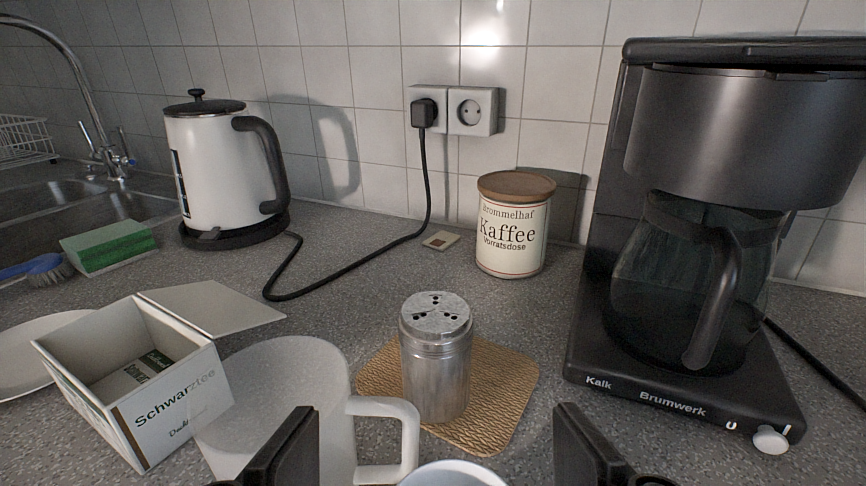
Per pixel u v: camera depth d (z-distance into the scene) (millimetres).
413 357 318
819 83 228
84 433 346
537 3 523
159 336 406
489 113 571
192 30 770
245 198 638
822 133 240
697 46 239
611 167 442
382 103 676
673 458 321
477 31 567
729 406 328
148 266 600
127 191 893
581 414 123
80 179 972
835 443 332
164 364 408
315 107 734
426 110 579
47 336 348
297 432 116
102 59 909
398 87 652
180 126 577
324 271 583
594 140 568
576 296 475
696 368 304
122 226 624
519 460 321
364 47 645
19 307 510
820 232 508
